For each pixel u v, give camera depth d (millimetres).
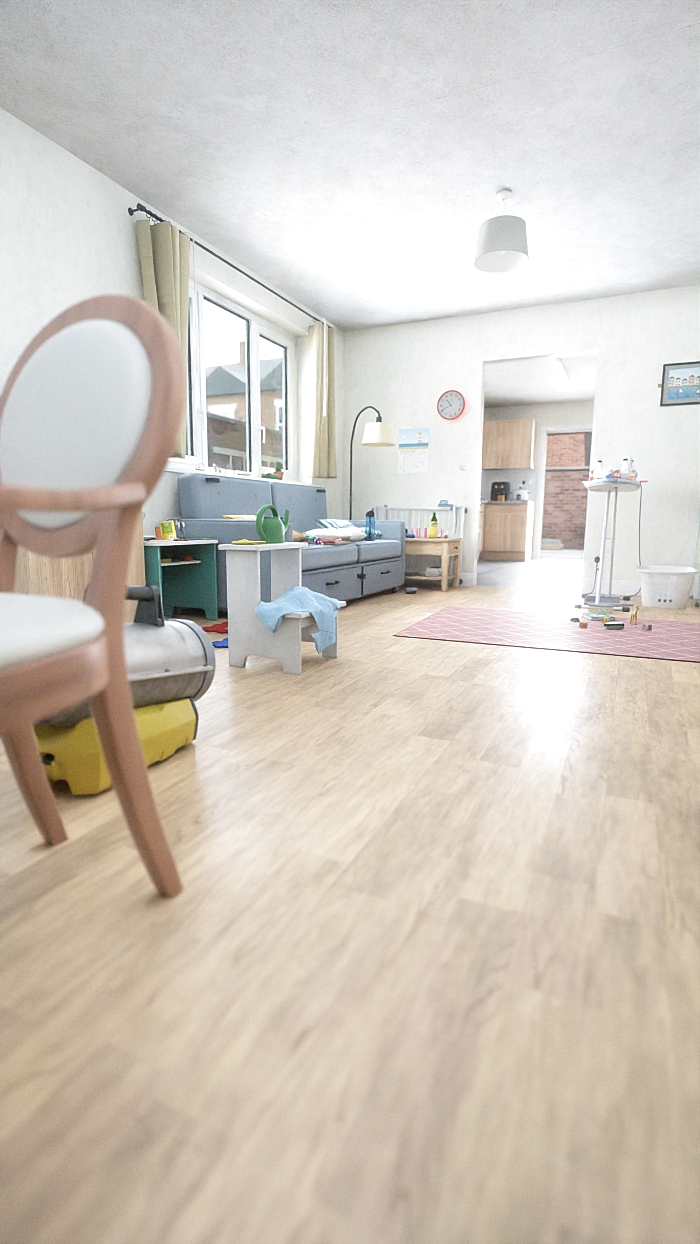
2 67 2381
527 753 1569
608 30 2178
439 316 5310
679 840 1142
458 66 2367
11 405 959
